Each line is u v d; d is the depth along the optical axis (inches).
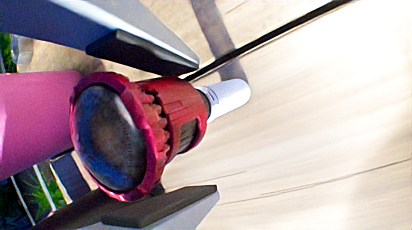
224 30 4.43
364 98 3.48
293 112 4.15
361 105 3.53
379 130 3.46
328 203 4.18
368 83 3.40
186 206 2.08
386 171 3.52
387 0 2.93
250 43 4.44
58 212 5.06
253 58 4.27
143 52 2.07
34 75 5.60
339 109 3.73
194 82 5.03
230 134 4.89
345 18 3.33
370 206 3.77
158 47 2.13
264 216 4.95
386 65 3.19
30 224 127.27
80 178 8.64
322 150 4.03
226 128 4.90
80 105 1.98
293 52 3.89
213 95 3.29
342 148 3.84
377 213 3.72
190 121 2.48
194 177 5.65
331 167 4.01
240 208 5.21
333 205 4.13
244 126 4.69
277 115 4.31
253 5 4.03
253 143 4.68
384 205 3.63
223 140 5.00
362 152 3.68
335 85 3.68
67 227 4.50
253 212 5.07
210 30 4.57
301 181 4.36
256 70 4.30
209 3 4.43
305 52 3.79
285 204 4.64
